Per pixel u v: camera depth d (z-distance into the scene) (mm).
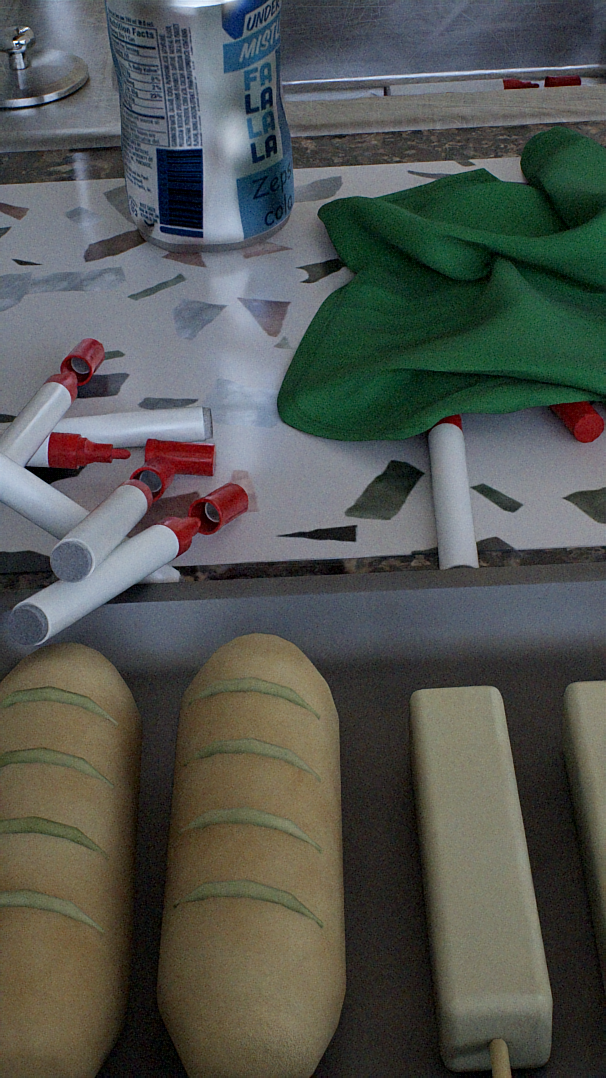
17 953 399
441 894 430
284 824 426
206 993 395
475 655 537
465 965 412
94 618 540
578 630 538
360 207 729
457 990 407
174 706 527
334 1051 425
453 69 1350
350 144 849
